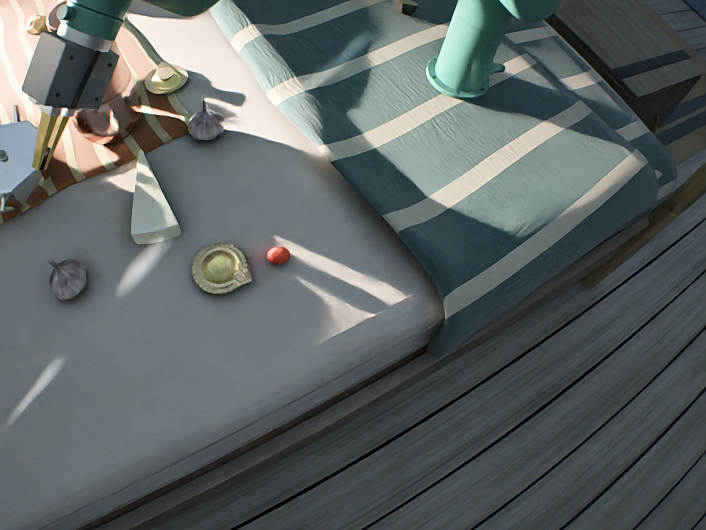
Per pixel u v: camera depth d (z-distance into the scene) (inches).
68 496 21.59
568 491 46.75
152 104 31.64
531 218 32.10
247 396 25.08
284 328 26.73
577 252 33.57
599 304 56.54
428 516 44.10
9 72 31.40
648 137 38.16
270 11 37.03
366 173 30.86
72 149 29.30
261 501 42.57
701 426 51.86
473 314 29.43
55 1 35.33
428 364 35.80
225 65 34.14
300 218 29.68
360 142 32.36
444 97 35.59
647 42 52.89
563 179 34.08
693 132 74.25
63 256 26.35
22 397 22.75
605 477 47.84
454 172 32.66
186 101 32.25
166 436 23.54
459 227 30.58
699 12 97.14
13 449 21.58
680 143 72.08
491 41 31.38
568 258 33.16
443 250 28.27
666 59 51.99
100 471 22.25
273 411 26.36
